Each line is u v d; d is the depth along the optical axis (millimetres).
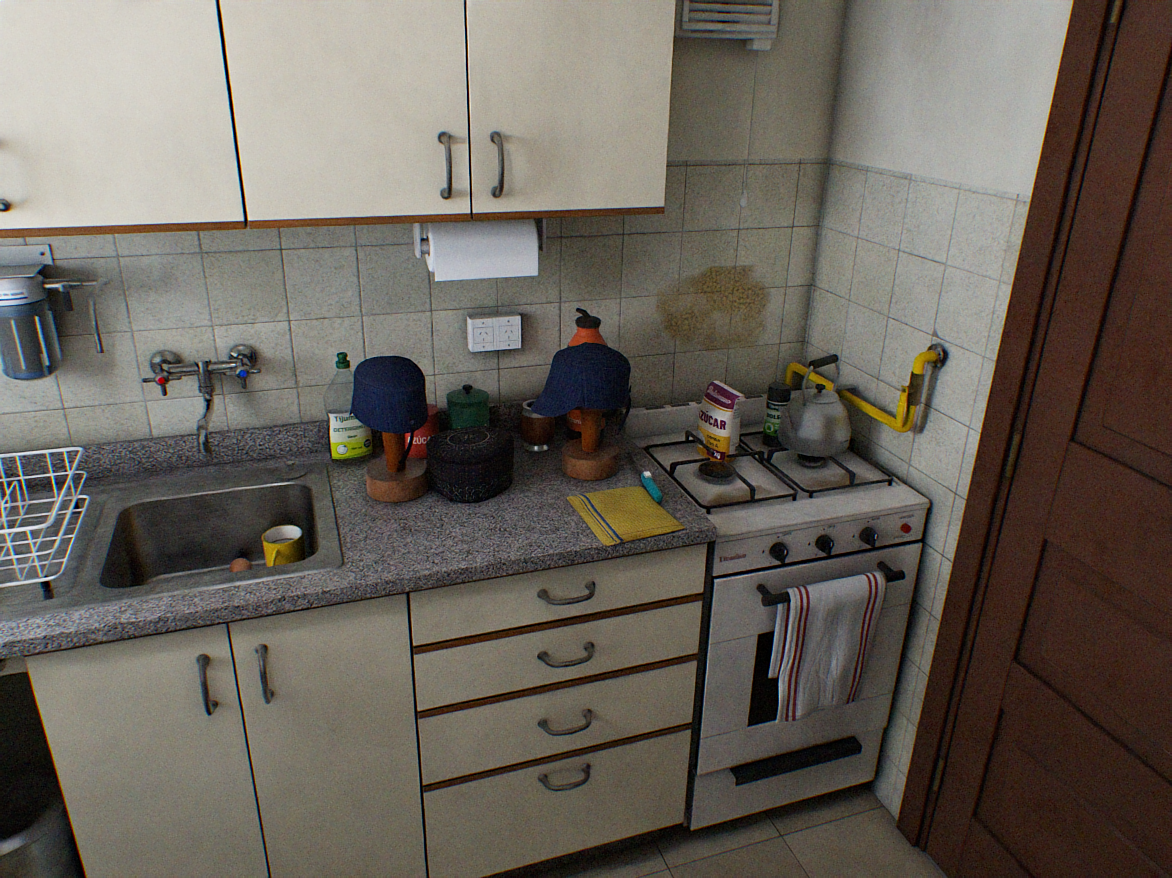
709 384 2105
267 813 1646
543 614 1682
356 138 1508
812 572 1876
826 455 2017
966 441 1817
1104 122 1438
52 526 1666
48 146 1366
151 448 1863
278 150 1475
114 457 1845
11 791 1723
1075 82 1463
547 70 1570
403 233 1889
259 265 1817
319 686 1578
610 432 2131
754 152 2087
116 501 1750
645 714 1872
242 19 1387
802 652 1853
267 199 1498
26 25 1300
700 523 1722
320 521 1692
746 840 2129
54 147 1369
